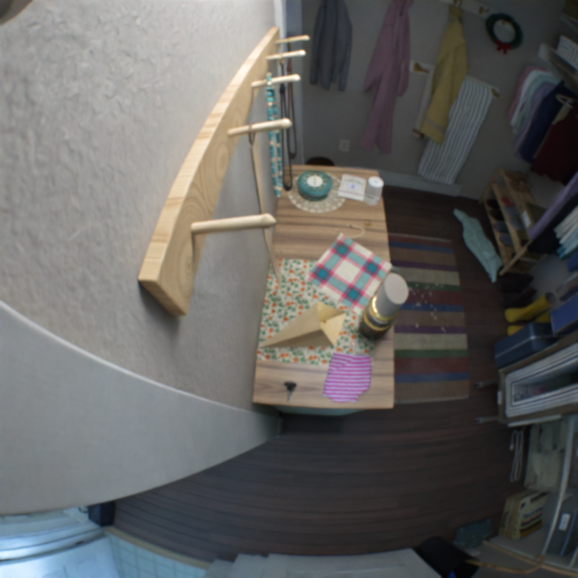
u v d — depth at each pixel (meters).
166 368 0.252
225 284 0.447
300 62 1.234
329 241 0.893
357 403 0.692
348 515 1.246
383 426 1.479
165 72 0.173
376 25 1.031
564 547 0.344
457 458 1.346
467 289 1.828
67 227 0.116
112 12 0.077
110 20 0.081
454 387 1.541
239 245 0.517
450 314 1.745
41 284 0.100
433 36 1.000
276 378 0.725
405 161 1.991
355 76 1.401
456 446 1.383
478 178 1.969
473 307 1.766
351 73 1.384
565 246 0.958
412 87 1.393
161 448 0.190
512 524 0.921
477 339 1.669
